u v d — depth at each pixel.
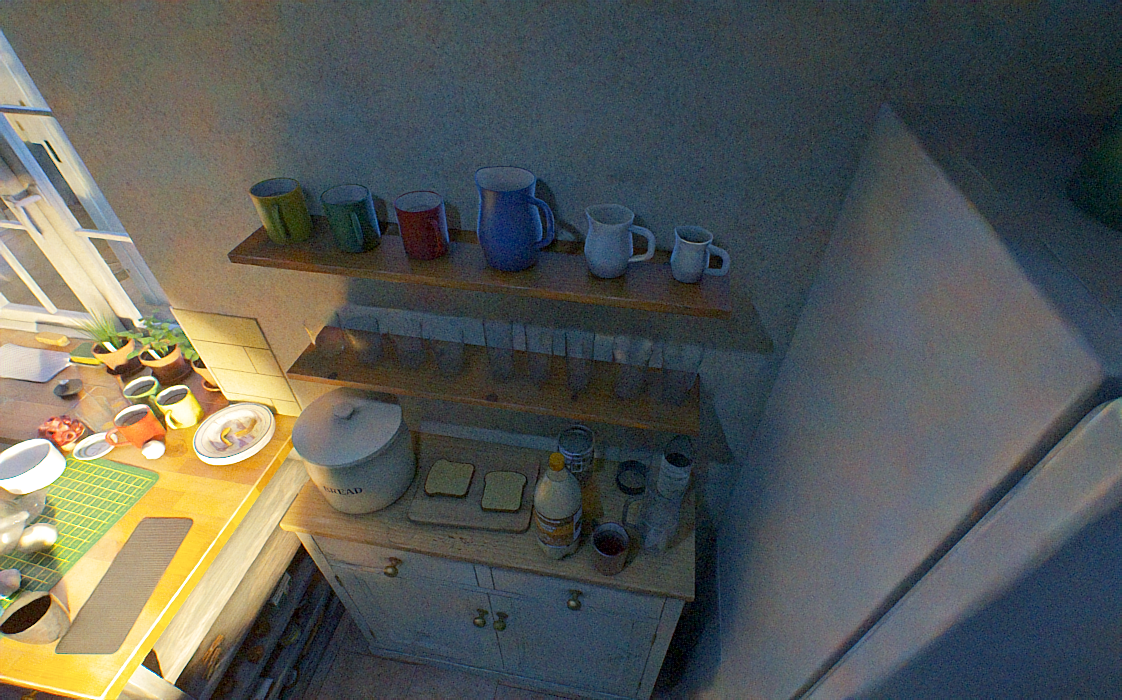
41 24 0.904
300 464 1.641
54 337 1.739
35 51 0.938
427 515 1.285
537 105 0.855
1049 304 0.392
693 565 1.223
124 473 1.392
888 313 0.642
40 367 1.677
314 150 0.975
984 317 0.461
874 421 0.642
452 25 0.798
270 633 1.586
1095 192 0.486
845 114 0.788
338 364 1.181
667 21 0.748
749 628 1.071
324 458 1.162
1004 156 0.596
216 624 1.447
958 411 0.481
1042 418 0.383
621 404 1.105
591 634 1.469
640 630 1.375
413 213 0.883
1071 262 0.432
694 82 0.794
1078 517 0.346
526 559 1.227
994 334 0.446
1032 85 0.726
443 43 0.817
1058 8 0.668
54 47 0.927
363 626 1.730
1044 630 0.436
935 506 0.498
